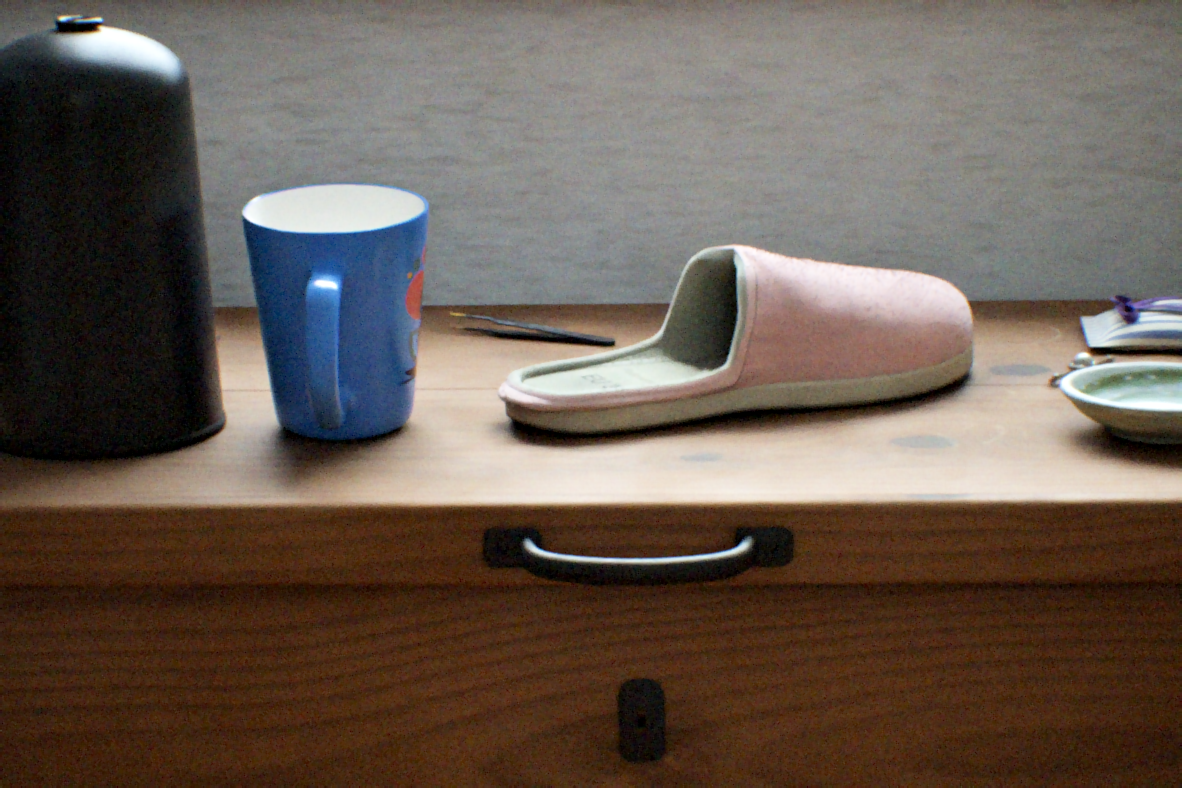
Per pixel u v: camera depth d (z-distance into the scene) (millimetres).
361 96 1601
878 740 1176
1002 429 1250
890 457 1204
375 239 1205
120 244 1207
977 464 1189
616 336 1465
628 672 1173
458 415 1295
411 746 1187
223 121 1609
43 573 1157
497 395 1334
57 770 1197
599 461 1206
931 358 1310
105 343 1213
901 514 1133
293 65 1598
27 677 1186
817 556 1139
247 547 1149
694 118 1596
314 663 1179
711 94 1592
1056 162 1593
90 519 1149
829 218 1608
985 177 1597
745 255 1290
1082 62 1577
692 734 1179
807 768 1181
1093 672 1164
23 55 1203
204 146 1613
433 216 1618
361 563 1149
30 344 1216
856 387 1290
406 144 1607
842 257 1613
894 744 1176
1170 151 1588
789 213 1608
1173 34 1571
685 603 1164
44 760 1196
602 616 1167
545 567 1112
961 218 1604
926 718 1173
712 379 1263
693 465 1196
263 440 1254
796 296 1280
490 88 1597
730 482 1167
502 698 1179
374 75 1598
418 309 1248
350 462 1212
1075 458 1196
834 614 1162
